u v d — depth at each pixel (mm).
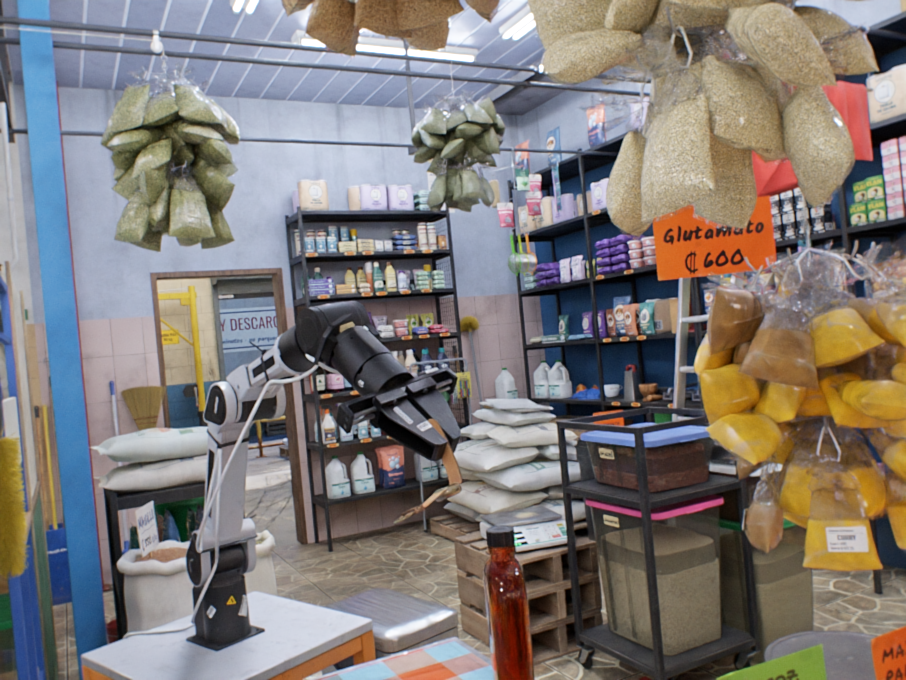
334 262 5766
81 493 2632
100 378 4997
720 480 2865
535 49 5096
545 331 6554
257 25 4335
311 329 875
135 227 2532
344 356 845
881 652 1132
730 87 604
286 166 5629
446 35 1111
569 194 5543
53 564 4609
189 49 4573
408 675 970
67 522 2608
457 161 3137
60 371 2618
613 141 4957
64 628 4163
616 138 4929
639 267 4922
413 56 3104
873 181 3435
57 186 2638
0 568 1785
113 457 2925
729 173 701
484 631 3396
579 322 6116
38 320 4850
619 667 3058
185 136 2499
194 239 2691
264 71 5037
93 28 2562
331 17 1049
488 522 3416
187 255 5283
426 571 4617
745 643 2818
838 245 4043
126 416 5059
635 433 2639
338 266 5780
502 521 3381
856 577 3813
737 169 696
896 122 3421
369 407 811
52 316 2614
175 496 2985
